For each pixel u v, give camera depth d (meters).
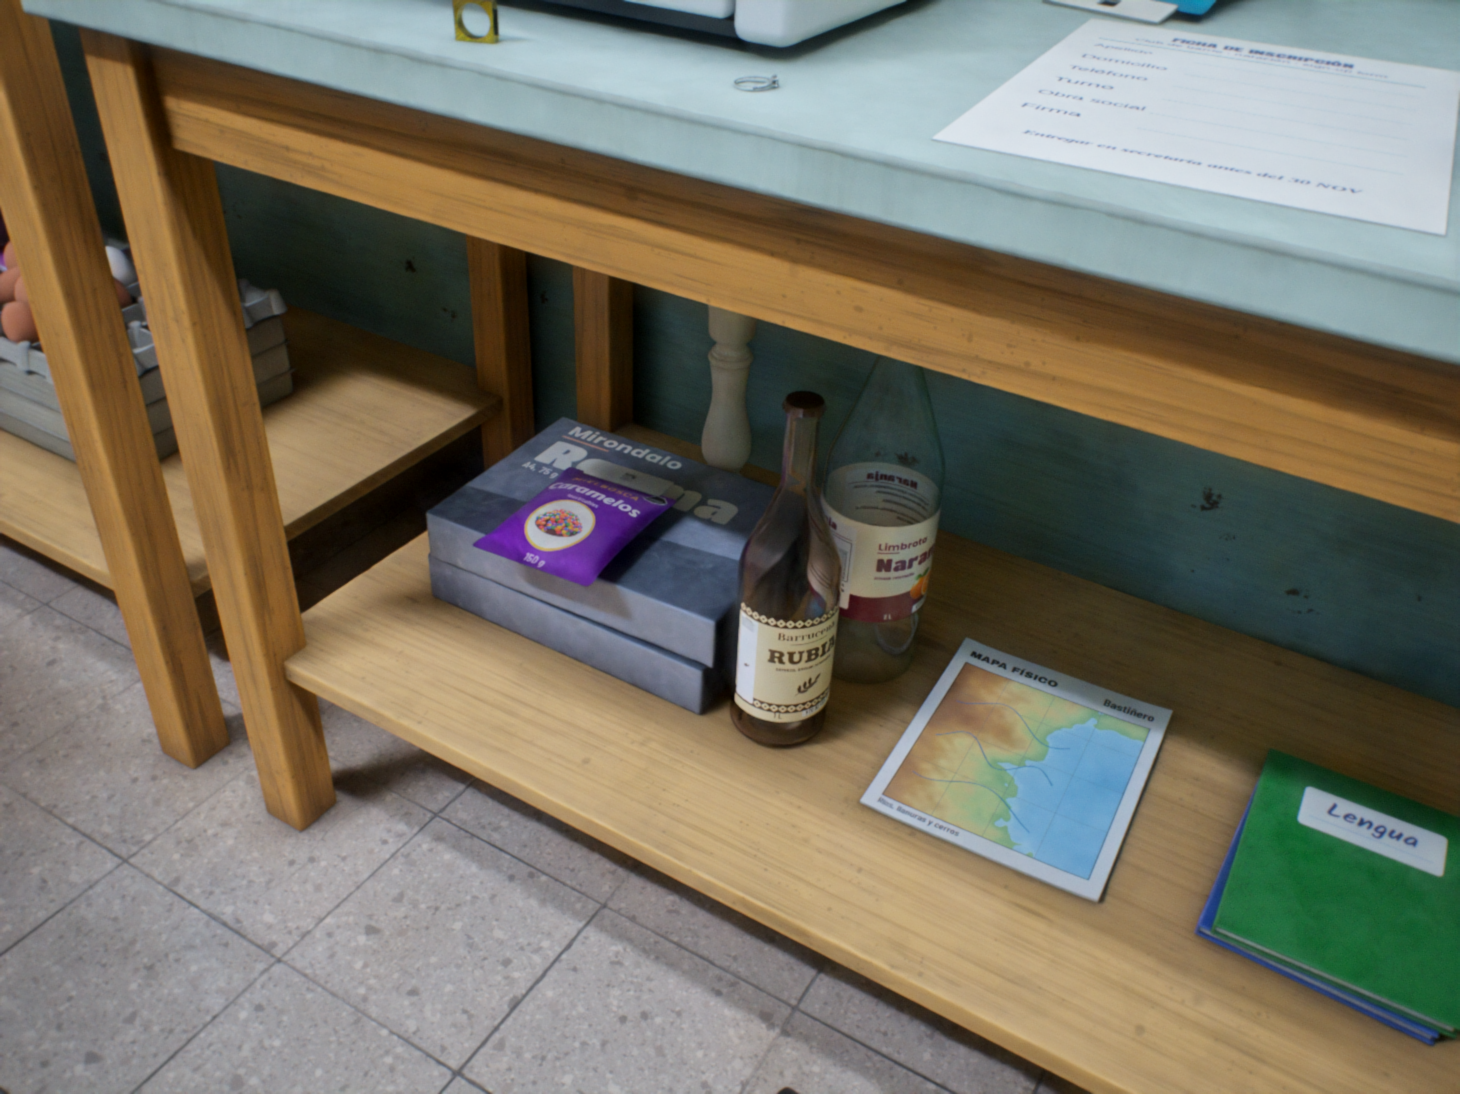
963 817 0.980
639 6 0.689
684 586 1.049
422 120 0.711
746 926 1.134
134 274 1.432
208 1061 1.002
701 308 1.393
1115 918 0.910
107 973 1.064
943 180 0.529
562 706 1.068
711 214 0.640
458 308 1.593
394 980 1.071
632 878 1.173
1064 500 1.271
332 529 1.617
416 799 1.242
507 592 1.122
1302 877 0.921
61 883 1.139
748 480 1.192
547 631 1.119
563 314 1.505
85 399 1.022
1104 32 0.749
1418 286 0.454
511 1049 1.023
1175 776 1.032
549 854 1.192
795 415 0.885
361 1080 0.995
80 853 1.168
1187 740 1.068
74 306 0.980
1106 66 0.681
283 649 1.094
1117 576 1.281
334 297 1.708
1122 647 1.168
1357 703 1.118
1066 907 0.916
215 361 0.928
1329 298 0.472
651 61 0.650
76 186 0.949
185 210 0.864
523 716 1.056
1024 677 1.122
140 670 1.212
